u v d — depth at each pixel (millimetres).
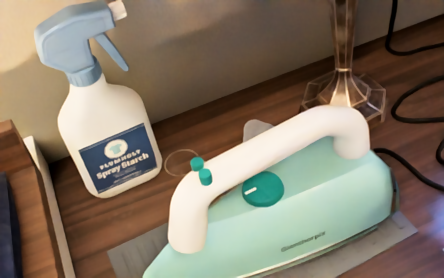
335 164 568
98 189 668
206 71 751
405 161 627
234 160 503
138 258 616
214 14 700
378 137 693
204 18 698
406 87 748
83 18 544
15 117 684
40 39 540
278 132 515
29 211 577
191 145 730
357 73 752
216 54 740
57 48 551
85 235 653
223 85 778
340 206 555
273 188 549
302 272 575
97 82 595
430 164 652
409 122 701
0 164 604
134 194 686
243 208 546
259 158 507
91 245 641
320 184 553
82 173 662
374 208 571
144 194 684
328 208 552
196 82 757
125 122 625
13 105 672
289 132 514
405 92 734
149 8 661
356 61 800
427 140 678
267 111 754
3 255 502
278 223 544
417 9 826
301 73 799
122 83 713
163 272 547
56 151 740
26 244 547
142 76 718
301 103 728
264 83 795
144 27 674
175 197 509
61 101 695
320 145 589
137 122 635
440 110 709
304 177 562
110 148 638
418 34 823
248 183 558
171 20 682
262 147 508
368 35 822
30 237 553
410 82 753
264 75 795
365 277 564
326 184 553
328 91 708
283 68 800
